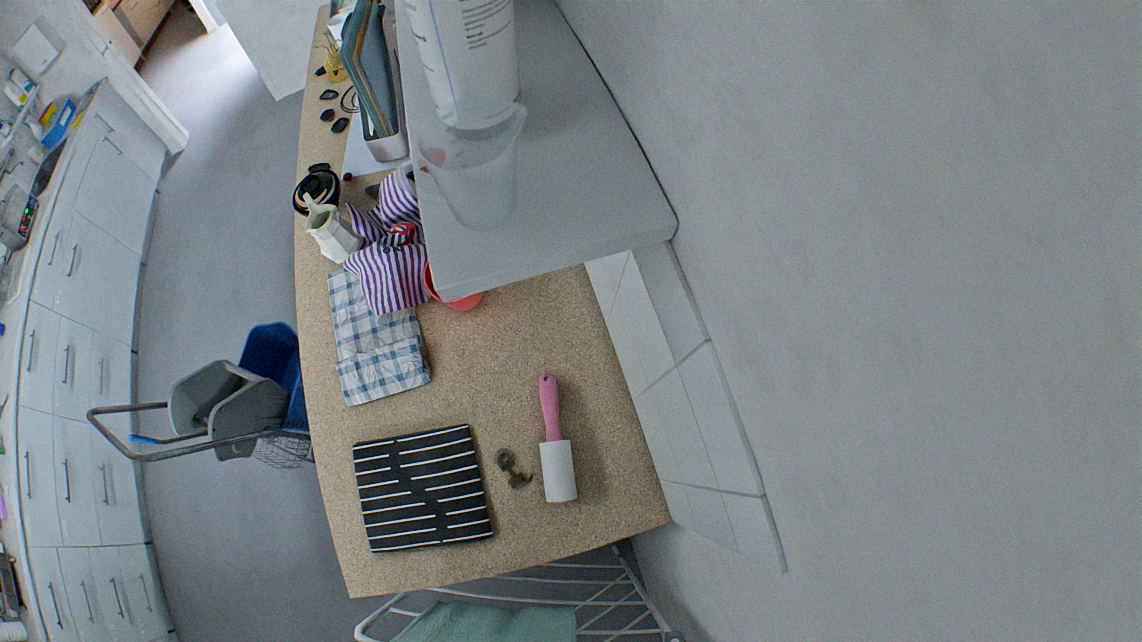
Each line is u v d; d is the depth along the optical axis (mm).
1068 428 66
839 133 158
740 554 383
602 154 394
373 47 723
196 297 1823
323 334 792
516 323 798
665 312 453
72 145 1191
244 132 2244
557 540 660
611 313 721
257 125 2257
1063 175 59
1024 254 82
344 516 667
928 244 126
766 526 313
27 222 964
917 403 146
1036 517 75
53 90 1169
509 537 662
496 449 717
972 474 113
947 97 95
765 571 342
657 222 367
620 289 617
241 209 2013
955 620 108
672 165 347
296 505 1480
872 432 181
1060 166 59
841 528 215
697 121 282
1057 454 70
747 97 216
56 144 1224
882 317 163
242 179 2094
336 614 1316
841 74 142
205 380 1069
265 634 1242
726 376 358
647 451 713
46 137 1140
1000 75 70
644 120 371
